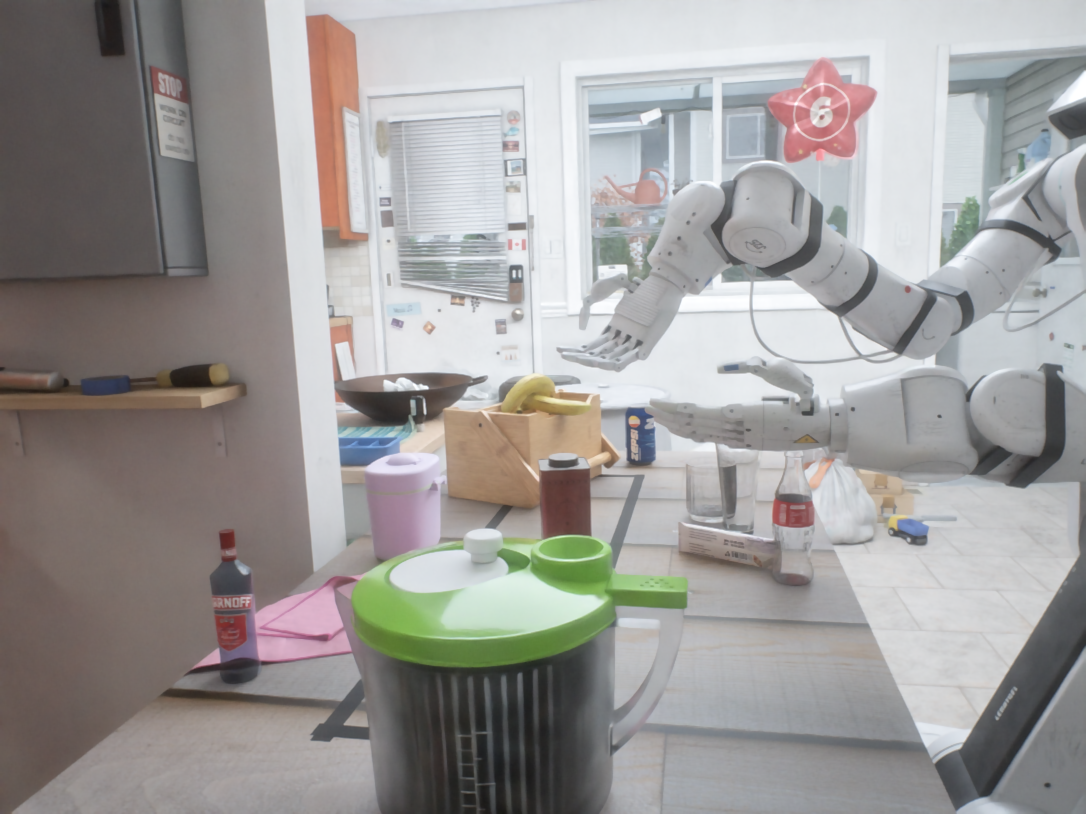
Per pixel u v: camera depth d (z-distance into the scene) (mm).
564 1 3911
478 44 4032
